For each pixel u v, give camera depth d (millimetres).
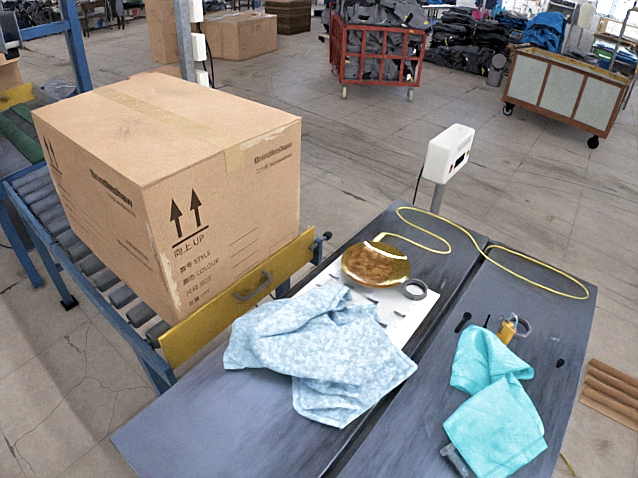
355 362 601
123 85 981
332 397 582
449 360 668
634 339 1638
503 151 3277
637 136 4157
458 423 557
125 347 1505
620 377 1450
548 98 3630
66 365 1402
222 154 691
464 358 662
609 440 1240
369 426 625
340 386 586
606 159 3400
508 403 574
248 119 805
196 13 1109
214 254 793
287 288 1338
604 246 2239
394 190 2607
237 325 685
